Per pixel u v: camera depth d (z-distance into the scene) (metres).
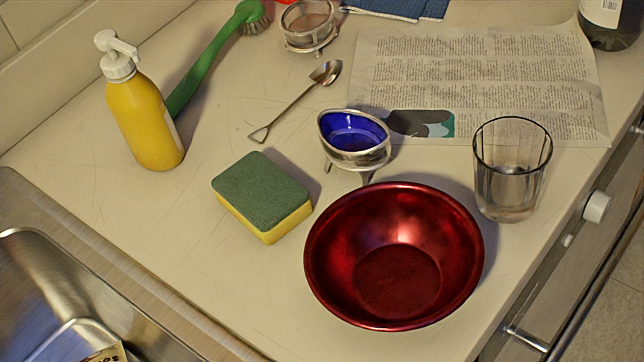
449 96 0.804
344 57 0.875
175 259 0.705
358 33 0.899
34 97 0.844
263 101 0.841
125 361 0.812
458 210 0.634
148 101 0.712
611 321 1.560
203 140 0.811
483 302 0.629
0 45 0.787
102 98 0.886
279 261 0.687
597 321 1.566
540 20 0.875
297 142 0.789
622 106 0.762
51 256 0.788
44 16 0.819
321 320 0.639
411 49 0.868
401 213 0.677
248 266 0.688
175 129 0.770
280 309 0.652
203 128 0.824
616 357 1.503
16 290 0.803
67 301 0.857
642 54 0.812
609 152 0.745
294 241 0.701
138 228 0.738
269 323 0.644
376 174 0.744
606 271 0.855
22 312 0.822
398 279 0.654
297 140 0.791
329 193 0.735
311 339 0.628
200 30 0.952
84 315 0.881
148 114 0.717
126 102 0.707
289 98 0.838
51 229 0.750
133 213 0.752
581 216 0.819
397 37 0.886
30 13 0.802
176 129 0.782
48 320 0.860
